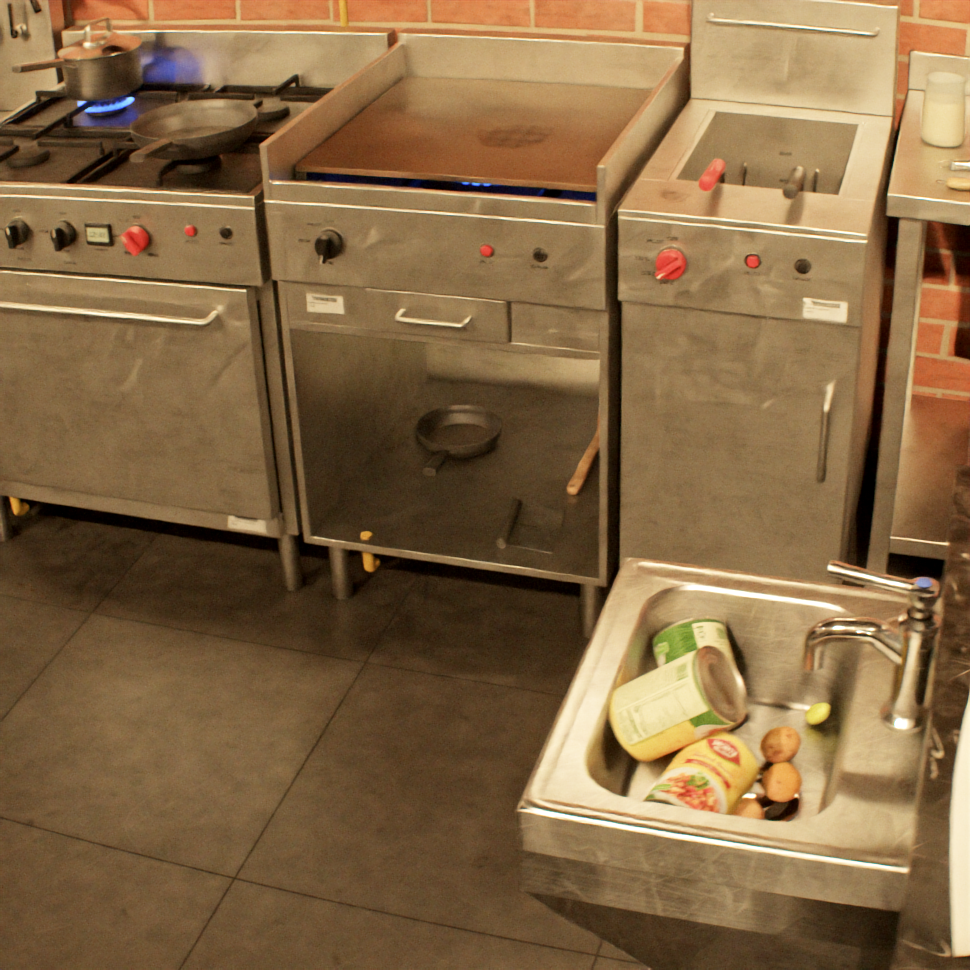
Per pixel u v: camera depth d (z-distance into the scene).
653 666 1.590
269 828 2.550
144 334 2.864
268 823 2.561
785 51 2.866
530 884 1.347
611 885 1.318
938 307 3.182
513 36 3.072
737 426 2.612
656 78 3.019
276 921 2.365
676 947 1.360
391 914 2.374
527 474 3.181
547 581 3.148
